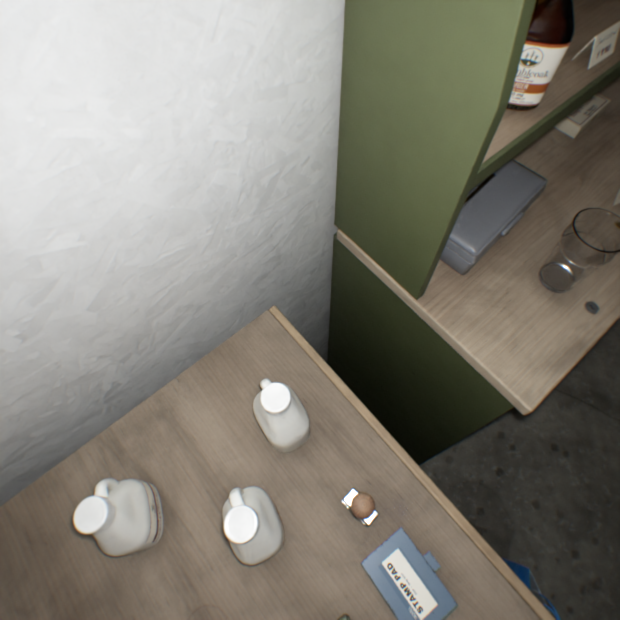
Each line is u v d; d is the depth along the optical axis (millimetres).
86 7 332
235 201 614
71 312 548
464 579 570
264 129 552
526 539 1371
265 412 562
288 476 637
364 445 655
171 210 543
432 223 602
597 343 1682
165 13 374
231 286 767
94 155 422
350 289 985
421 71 461
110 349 657
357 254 841
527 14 354
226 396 696
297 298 999
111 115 405
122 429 674
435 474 1470
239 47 445
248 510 479
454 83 437
